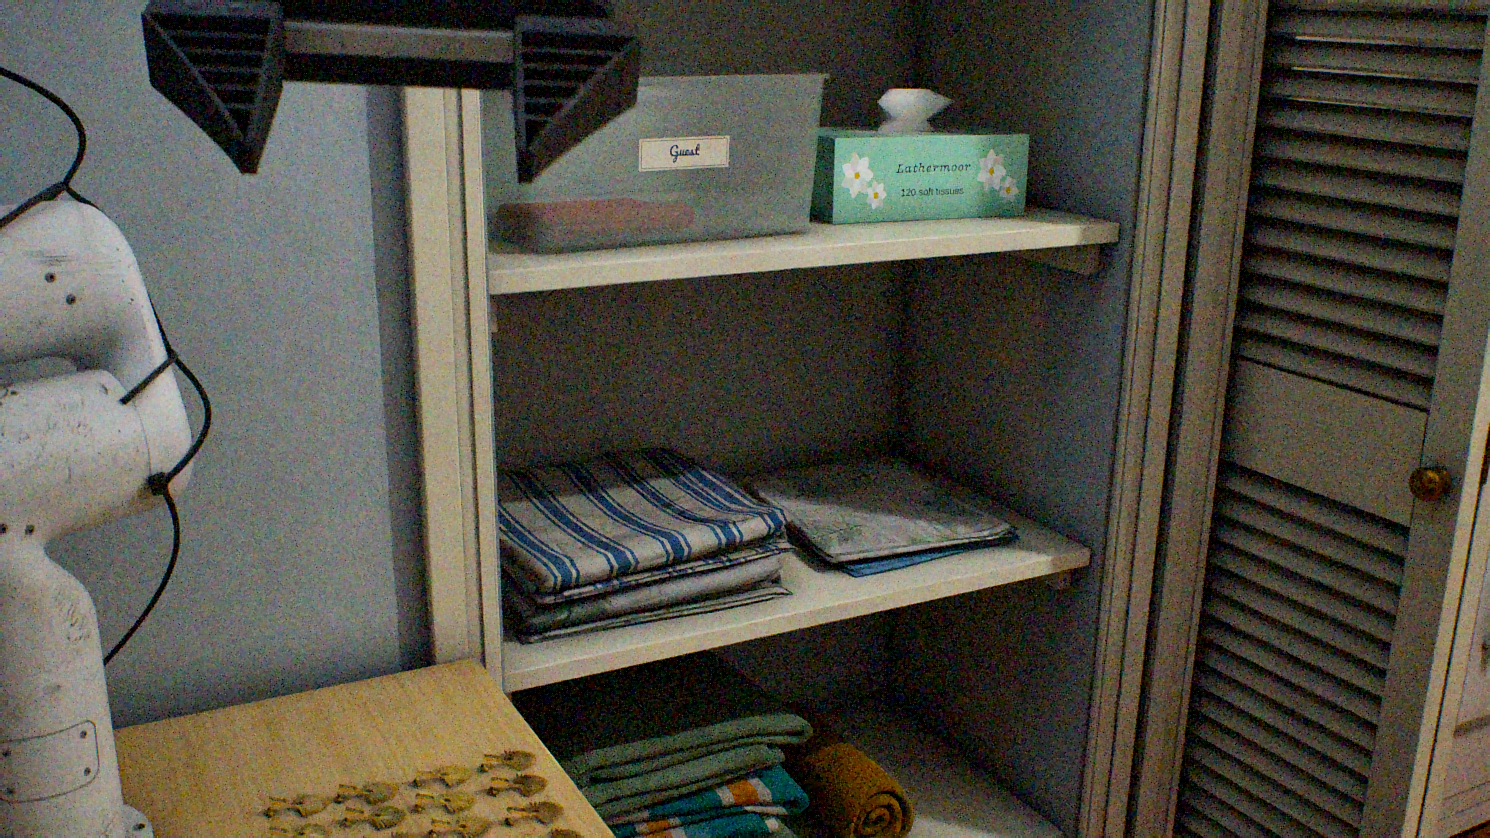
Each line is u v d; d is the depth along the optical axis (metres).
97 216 0.861
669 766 1.472
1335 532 1.502
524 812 0.954
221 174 1.018
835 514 1.602
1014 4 1.560
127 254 0.861
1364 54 1.386
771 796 1.516
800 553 1.534
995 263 1.650
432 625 1.175
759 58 1.640
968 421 1.735
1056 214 1.505
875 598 1.430
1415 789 1.442
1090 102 1.474
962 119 1.670
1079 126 1.493
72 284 0.833
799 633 1.890
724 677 1.617
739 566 1.394
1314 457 1.491
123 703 1.085
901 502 1.644
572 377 1.634
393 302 1.104
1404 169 1.352
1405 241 1.363
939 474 1.795
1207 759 1.688
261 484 1.092
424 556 1.168
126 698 1.085
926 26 1.709
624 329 1.649
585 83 0.431
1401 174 1.357
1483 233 1.287
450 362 1.120
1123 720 1.615
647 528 1.407
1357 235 1.434
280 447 1.092
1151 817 1.686
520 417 1.616
